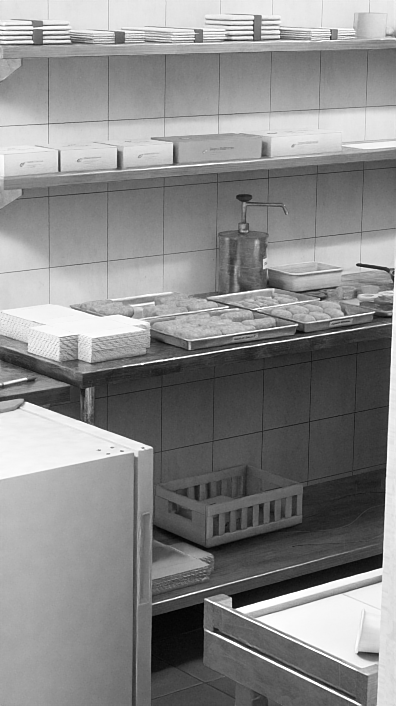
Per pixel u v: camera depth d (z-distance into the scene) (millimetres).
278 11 5141
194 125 5022
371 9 5374
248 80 5118
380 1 5392
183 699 4403
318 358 5509
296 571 4757
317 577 5295
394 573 2239
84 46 4432
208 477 5145
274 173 5249
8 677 3445
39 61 4652
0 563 3381
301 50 4893
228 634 2738
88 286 4891
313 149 5055
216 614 2739
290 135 4985
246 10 5064
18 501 3382
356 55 5371
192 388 5202
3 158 4393
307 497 5361
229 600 2763
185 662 4636
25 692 3480
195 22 4956
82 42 4559
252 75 5124
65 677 3540
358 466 5715
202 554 4691
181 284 5101
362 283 5327
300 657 2587
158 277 5042
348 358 5593
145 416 5108
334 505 5286
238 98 5107
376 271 5541
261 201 5237
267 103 5180
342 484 5501
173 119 4970
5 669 3437
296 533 5020
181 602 4512
